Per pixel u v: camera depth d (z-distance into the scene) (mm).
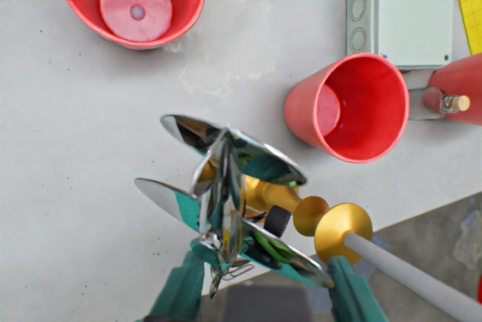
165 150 346
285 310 106
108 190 333
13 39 296
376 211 436
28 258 318
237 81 361
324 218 226
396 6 345
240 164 163
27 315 324
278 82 375
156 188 221
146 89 334
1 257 312
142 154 340
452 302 148
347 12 388
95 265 338
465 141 469
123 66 325
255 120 372
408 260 1542
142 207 345
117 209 338
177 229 359
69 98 314
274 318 102
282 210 224
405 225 1514
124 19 313
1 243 310
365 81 341
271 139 380
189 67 344
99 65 319
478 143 477
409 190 449
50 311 330
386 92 328
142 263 352
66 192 322
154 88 336
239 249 212
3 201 307
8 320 319
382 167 431
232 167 165
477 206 1637
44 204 318
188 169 355
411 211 454
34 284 322
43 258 322
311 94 292
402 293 1553
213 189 172
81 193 326
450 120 457
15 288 318
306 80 334
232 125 365
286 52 374
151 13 319
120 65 324
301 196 400
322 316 1431
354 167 418
